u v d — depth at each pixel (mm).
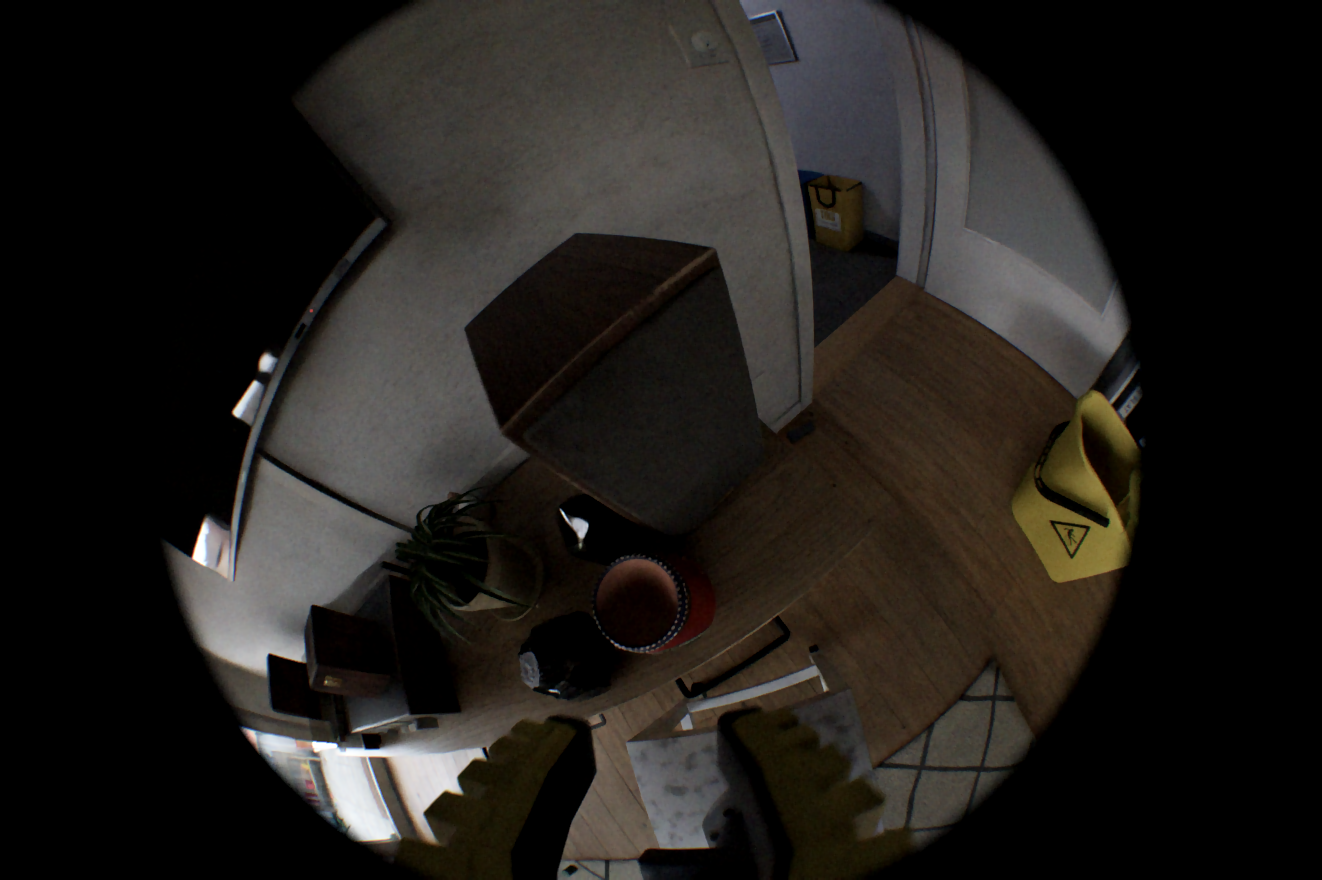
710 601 276
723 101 290
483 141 226
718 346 204
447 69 128
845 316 1164
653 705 739
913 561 646
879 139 760
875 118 670
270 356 180
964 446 699
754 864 87
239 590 268
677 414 220
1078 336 308
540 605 407
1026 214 297
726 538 358
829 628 675
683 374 200
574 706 307
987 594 461
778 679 521
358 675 250
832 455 924
